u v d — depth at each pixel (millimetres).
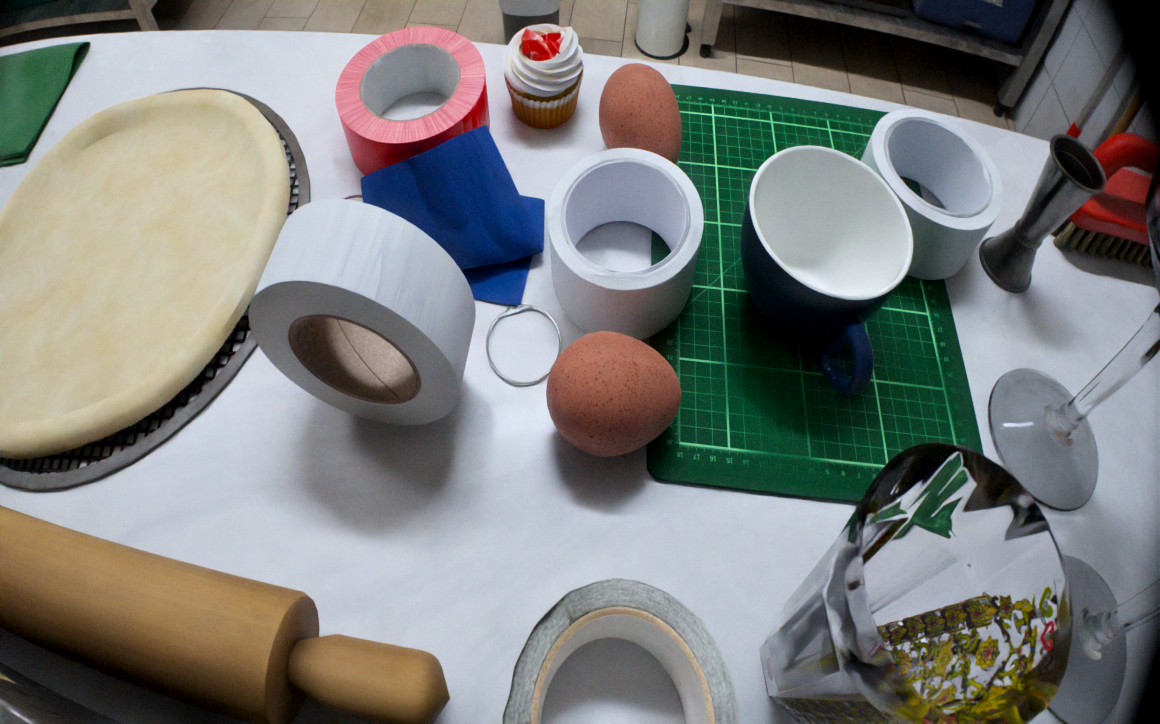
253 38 527
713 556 317
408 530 325
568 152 450
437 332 277
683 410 351
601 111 413
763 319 366
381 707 251
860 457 336
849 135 453
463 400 359
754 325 376
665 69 492
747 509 328
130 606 253
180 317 380
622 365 300
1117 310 385
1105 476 329
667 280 336
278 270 263
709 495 332
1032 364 365
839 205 363
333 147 457
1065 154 340
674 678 285
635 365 302
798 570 313
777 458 337
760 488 330
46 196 437
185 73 509
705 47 1865
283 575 315
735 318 379
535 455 343
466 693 289
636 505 330
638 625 268
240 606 257
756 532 322
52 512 330
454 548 321
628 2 2035
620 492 333
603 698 288
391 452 345
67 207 431
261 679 243
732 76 488
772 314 339
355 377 336
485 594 310
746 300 385
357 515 329
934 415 347
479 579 313
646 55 1896
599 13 2004
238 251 403
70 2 1791
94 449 348
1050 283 395
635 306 345
